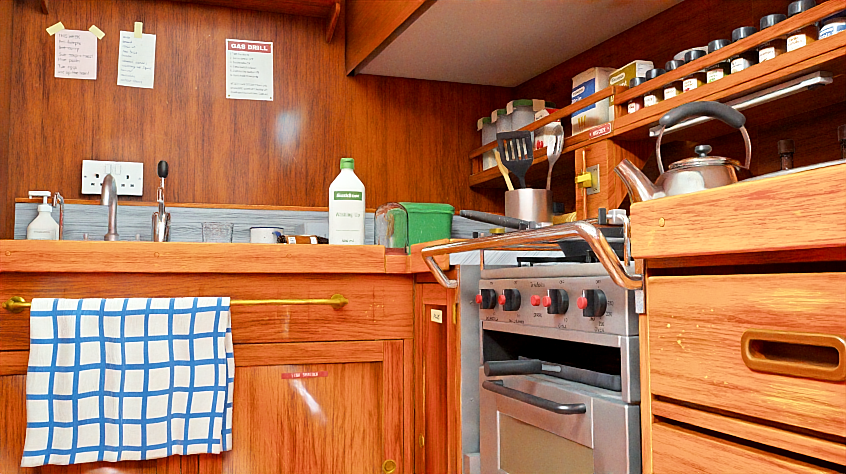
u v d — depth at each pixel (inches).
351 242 63.93
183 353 54.68
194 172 78.31
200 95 79.06
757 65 43.98
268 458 58.79
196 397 54.69
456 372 53.42
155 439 53.38
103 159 75.48
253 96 80.86
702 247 26.89
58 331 52.20
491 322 49.24
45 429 51.36
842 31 38.35
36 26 74.31
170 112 77.93
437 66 82.54
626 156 60.12
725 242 25.75
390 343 62.51
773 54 43.86
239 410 58.32
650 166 67.23
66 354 51.78
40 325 51.60
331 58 84.05
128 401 53.30
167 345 54.17
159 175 73.77
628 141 60.28
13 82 73.28
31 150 73.38
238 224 79.35
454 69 83.71
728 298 26.77
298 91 82.55
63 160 74.26
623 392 34.37
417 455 61.50
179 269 56.59
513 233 37.82
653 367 30.95
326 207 82.50
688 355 28.82
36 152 73.51
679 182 39.68
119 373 52.92
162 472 56.00
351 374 61.43
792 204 22.95
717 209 26.17
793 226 22.89
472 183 87.29
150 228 76.43
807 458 33.11
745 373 25.89
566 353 52.64
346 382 61.25
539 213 64.00
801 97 46.83
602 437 35.86
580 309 38.22
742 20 57.54
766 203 23.97
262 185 80.53
